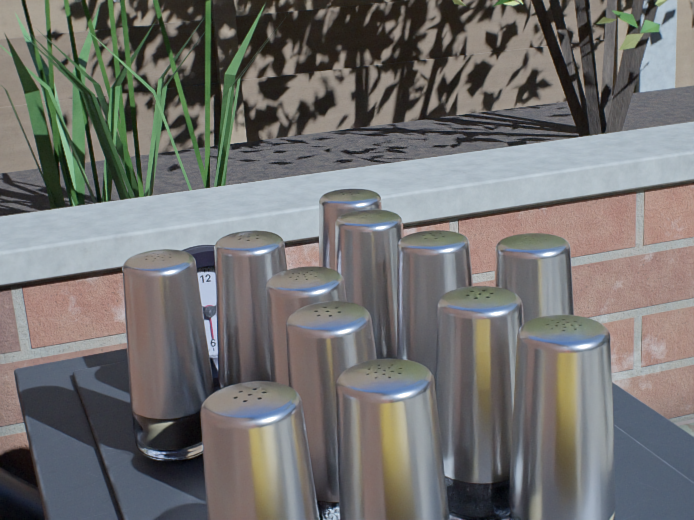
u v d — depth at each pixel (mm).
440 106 2368
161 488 709
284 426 501
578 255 1277
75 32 2093
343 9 2237
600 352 556
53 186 1642
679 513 645
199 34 2166
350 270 772
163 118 1497
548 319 580
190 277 712
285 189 1220
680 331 1350
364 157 1931
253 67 2224
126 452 758
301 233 1155
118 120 1629
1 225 1153
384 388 514
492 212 1229
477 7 2324
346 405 520
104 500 711
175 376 718
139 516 678
